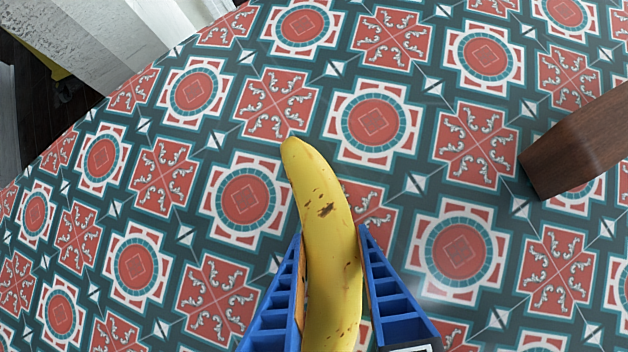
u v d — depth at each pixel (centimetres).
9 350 23.4
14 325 23.9
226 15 27.8
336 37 25.3
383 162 22.2
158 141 25.6
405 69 23.7
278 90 24.9
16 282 25.0
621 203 18.6
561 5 23.0
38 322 23.6
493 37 23.2
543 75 21.8
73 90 137.3
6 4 25.3
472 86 22.5
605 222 18.5
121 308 22.6
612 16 22.0
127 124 26.6
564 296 18.0
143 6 40.9
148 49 41.5
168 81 27.0
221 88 25.8
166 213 23.9
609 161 13.1
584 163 13.7
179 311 21.9
